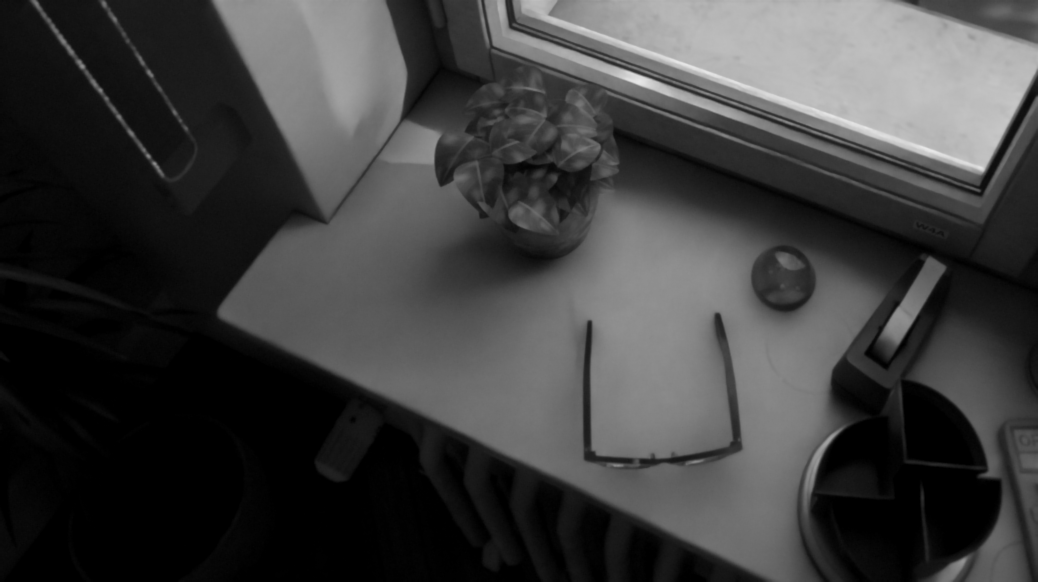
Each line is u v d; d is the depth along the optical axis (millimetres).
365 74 1074
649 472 929
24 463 1548
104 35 958
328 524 1635
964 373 996
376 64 1090
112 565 1403
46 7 967
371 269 1057
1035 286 1054
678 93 1070
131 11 887
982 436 956
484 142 974
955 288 1056
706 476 927
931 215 998
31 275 835
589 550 1344
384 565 1597
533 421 957
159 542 1422
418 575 1589
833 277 1062
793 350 1008
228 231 1293
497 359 996
